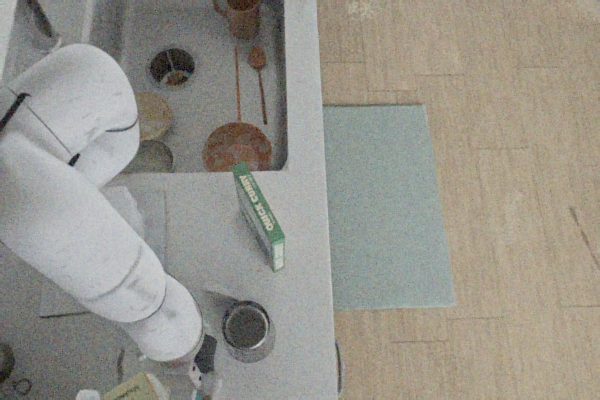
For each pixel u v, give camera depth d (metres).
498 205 1.878
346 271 1.778
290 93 1.014
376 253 1.803
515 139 1.975
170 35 1.300
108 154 0.649
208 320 0.857
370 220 1.845
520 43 2.134
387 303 1.739
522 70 2.087
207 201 0.931
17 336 0.842
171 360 0.621
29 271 0.880
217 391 0.782
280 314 0.862
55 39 1.025
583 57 2.115
